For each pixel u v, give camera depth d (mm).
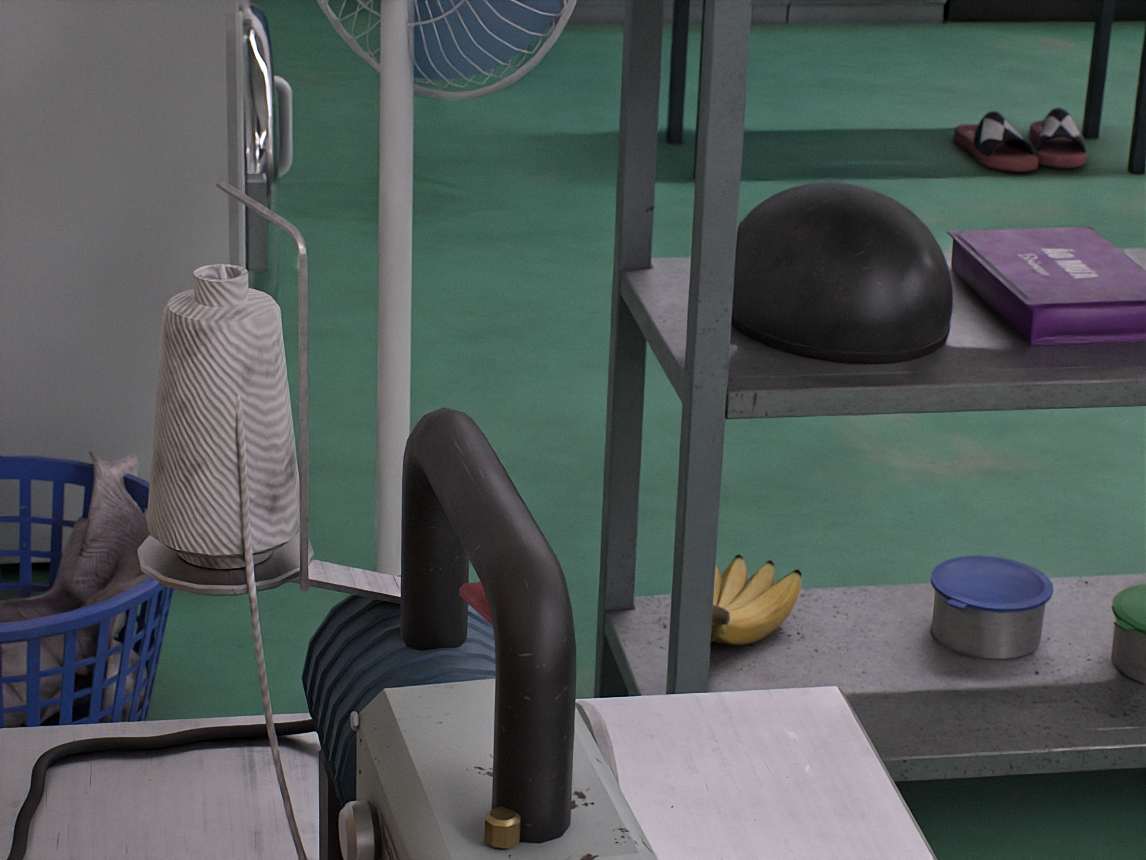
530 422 3747
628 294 2675
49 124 2996
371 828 875
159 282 3094
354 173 4891
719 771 1133
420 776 855
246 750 1135
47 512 3185
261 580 949
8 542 3192
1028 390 2442
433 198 4760
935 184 4965
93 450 3164
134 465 2937
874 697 2697
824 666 2759
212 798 1095
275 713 2903
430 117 5284
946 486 3582
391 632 976
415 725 887
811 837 1084
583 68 5712
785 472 3608
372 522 3398
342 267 4370
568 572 3277
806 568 3314
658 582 3259
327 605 3163
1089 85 5289
